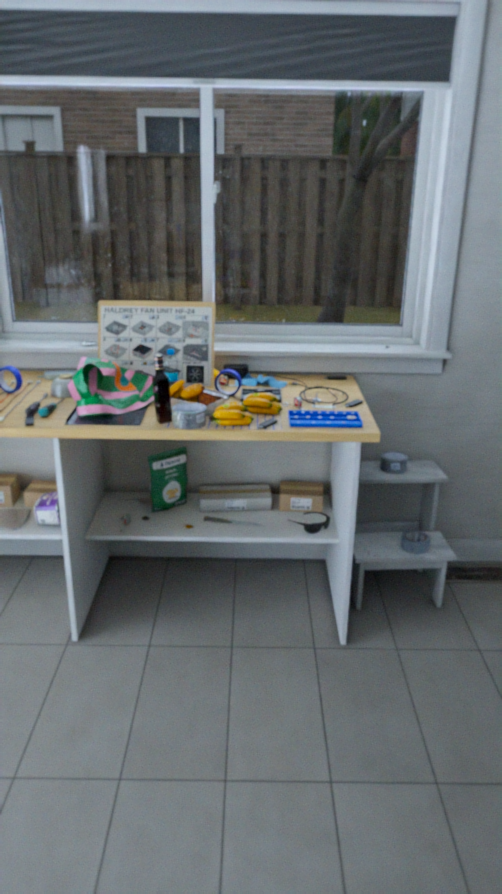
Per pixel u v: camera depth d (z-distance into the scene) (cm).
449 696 236.4
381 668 249.3
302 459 302.1
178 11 242.6
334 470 289.0
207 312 266.0
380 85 250.4
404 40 245.8
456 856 181.2
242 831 187.2
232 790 199.5
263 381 270.4
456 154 256.2
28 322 291.7
